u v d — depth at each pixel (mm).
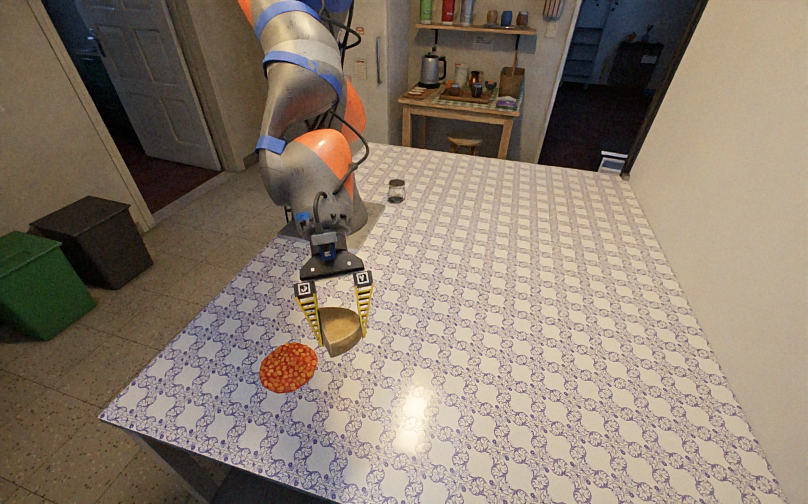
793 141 746
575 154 3735
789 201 728
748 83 919
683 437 699
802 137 725
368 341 862
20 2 1627
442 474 636
